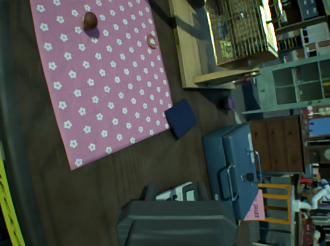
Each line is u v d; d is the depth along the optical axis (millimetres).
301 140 2568
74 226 263
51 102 258
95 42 320
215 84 589
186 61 507
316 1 2488
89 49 310
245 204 539
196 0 574
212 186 567
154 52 435
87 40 308
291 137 2658
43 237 230
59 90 267
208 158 558
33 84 241
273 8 2765
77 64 292
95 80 313
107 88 329
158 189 403
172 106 461
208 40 627
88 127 296
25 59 235
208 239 156
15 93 224
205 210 186
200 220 177
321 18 2342
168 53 477
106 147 317
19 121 225
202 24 606
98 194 298
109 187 315
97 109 311
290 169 2712
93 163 298
